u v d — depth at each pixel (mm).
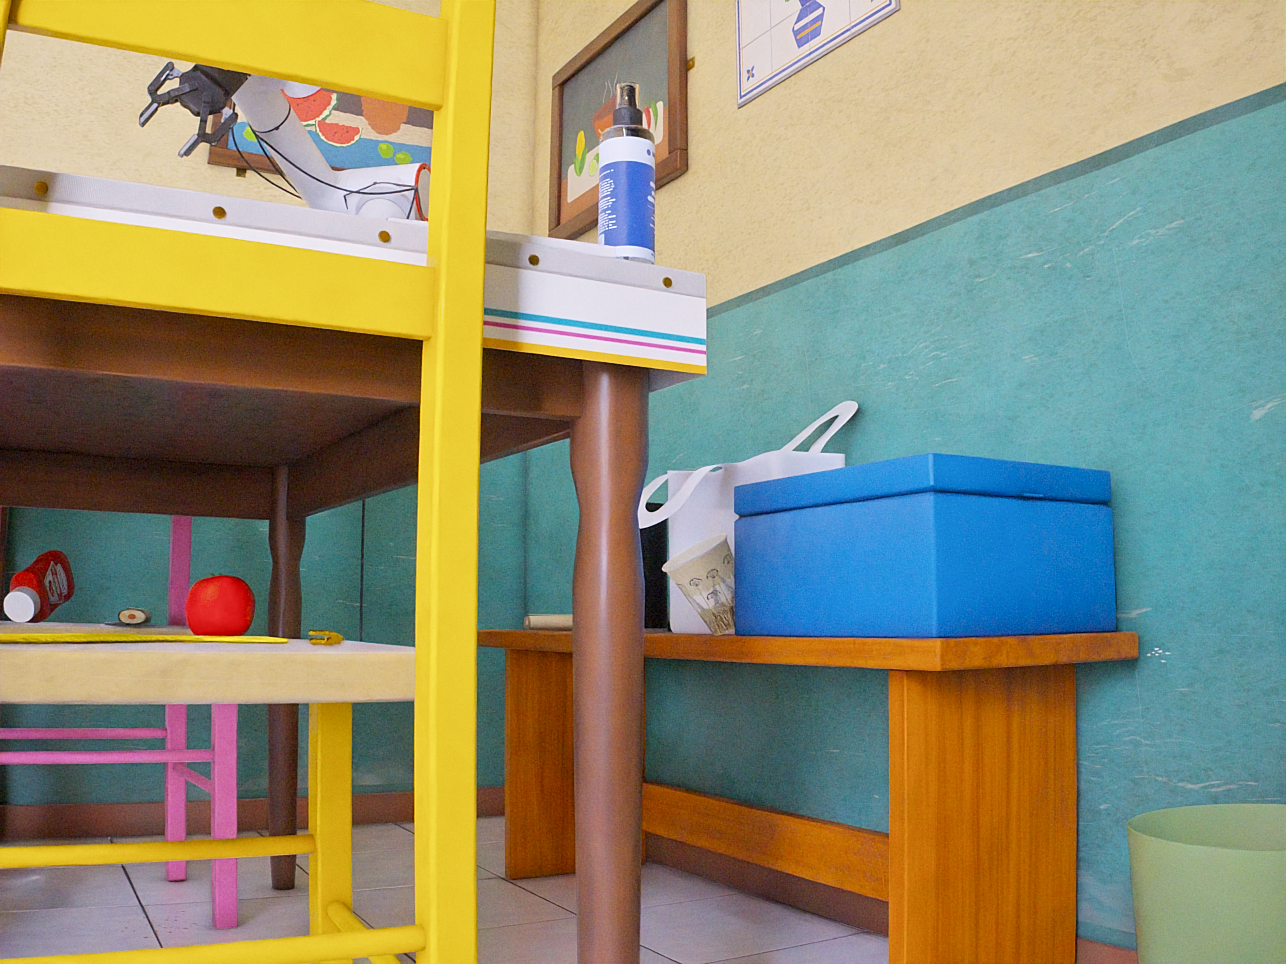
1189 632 1254
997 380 1540
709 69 2231
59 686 648
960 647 1140
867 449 1762
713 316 2160
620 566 931
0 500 1721
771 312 2002
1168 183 1312
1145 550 1315
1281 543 1162
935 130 1670
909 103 1722
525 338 875
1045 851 1282
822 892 1758
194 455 1826
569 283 900
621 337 919
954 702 1230
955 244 1623
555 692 2099
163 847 950
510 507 2806
